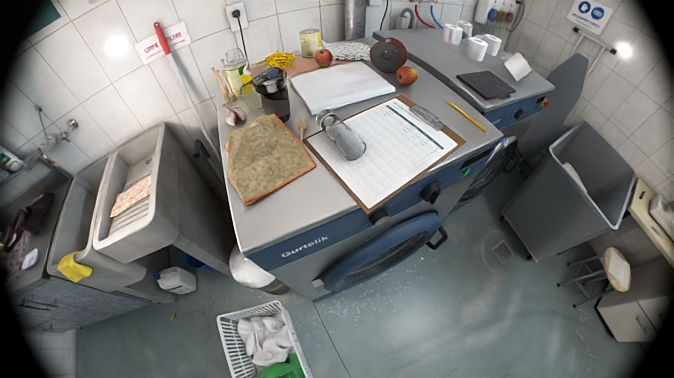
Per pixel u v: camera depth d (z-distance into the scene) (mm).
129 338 986
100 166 771
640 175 763
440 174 490
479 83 647
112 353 893
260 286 943
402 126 518
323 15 862
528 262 1273
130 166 869
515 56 639
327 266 694
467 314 1138
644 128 674
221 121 566
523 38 1281
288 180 438
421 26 1094
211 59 794
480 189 1234
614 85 775
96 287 622
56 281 485
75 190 686
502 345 983
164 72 715
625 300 719
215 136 1108
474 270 1296
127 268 673
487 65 770
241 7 669
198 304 1202
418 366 992
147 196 709
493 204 1570
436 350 1035
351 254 619
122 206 668
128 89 663
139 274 740
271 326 1059
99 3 373
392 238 608
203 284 1284
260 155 463
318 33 685
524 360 893
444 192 629
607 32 675
